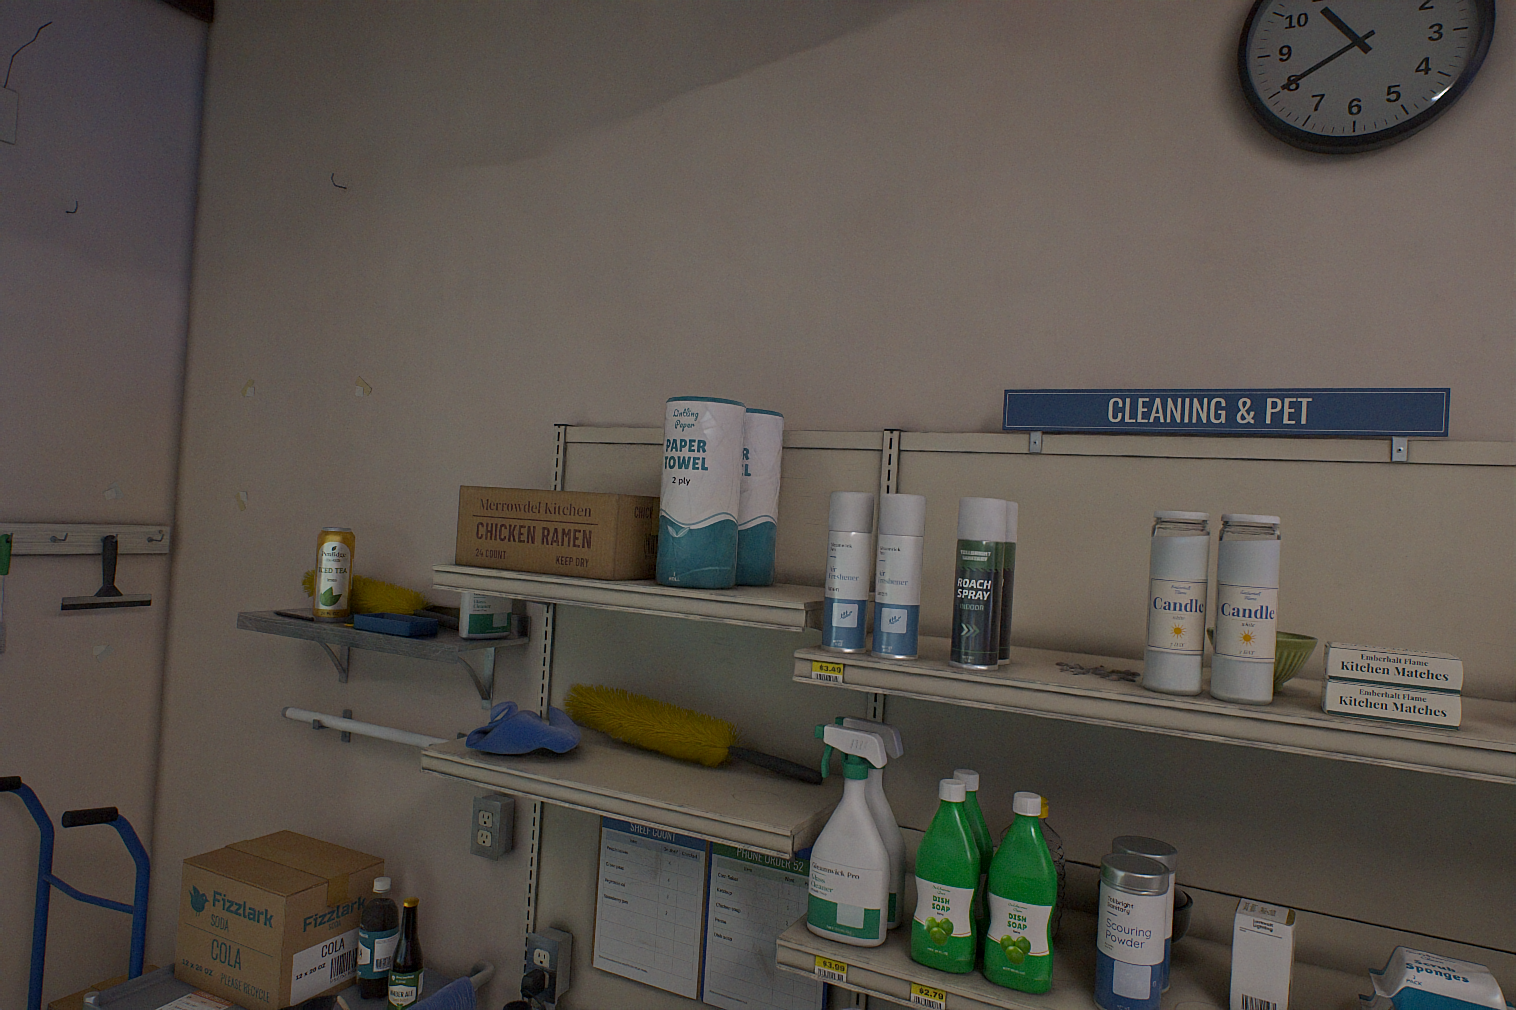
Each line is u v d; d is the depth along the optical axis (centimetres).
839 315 169.0
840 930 125.2
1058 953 126.3
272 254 236.8
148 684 246.1
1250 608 105.4
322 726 213.0
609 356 190.6
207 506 244.2
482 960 193.8
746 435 153.0
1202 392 136.2
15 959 222.1
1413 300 131.4
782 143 175.3
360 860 202.5
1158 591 110.4
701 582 141.4
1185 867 136.0
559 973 179.1
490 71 207.4
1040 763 145.3
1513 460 120.8
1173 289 145.0
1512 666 120.4
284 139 236.4
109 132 231.4
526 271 200.8
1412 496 125.7
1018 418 147.5
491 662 200.5
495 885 198.3
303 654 226.4
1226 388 141.2
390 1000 183.9
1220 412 135.1
